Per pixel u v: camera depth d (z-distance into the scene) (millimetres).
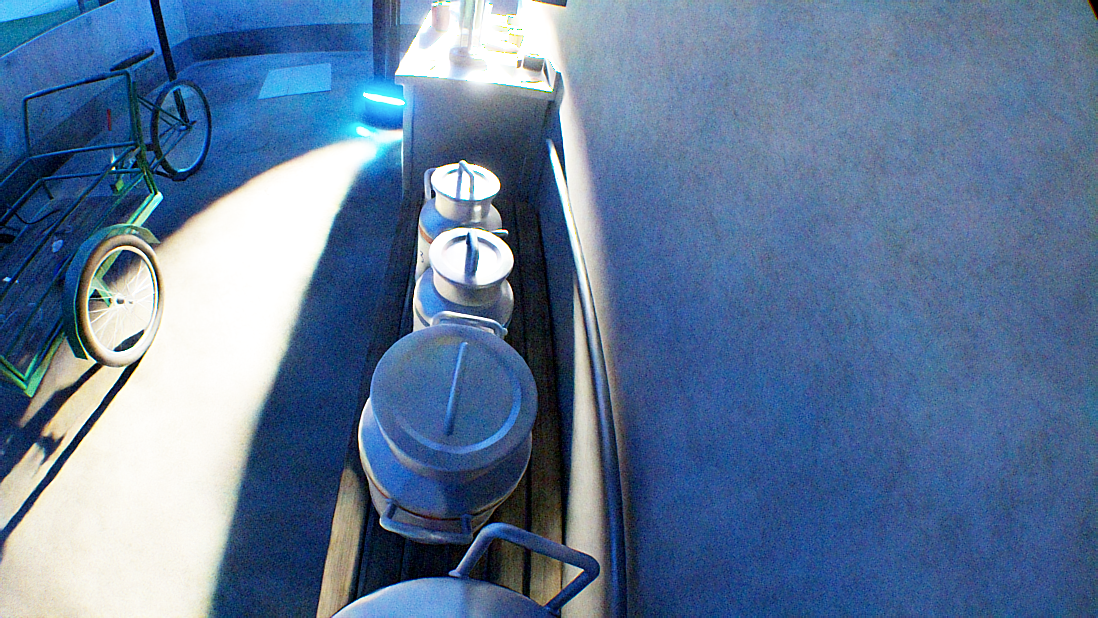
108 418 1351
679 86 511
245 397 1466
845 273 237
